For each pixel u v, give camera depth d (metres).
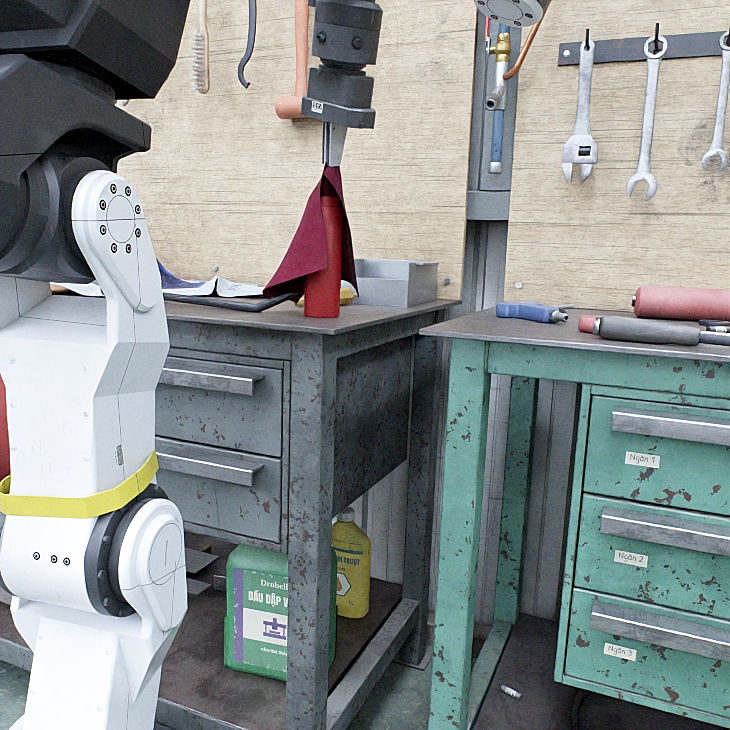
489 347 0.911
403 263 1.413
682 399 0.822
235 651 1.226
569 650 0.927
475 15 1.320
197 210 1.650
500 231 1.487
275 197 1.557
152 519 0.700
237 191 1.596
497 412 1.550
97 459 0.664
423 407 1.447
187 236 1.673
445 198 1.397
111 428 0.683
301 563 0.992
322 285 0.987
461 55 1.342
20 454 0.681
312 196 0.971
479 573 1.624
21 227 0.545
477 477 0.944
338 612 1.439
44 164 0.566
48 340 0.656
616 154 1.258
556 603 1.558
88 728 0.712
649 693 0.891
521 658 1.310
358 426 1.206
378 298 1.230
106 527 0.665
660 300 1.147
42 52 0.579
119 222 0.612
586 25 1.246
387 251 1.466
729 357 0.760
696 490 0.831
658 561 0.862
